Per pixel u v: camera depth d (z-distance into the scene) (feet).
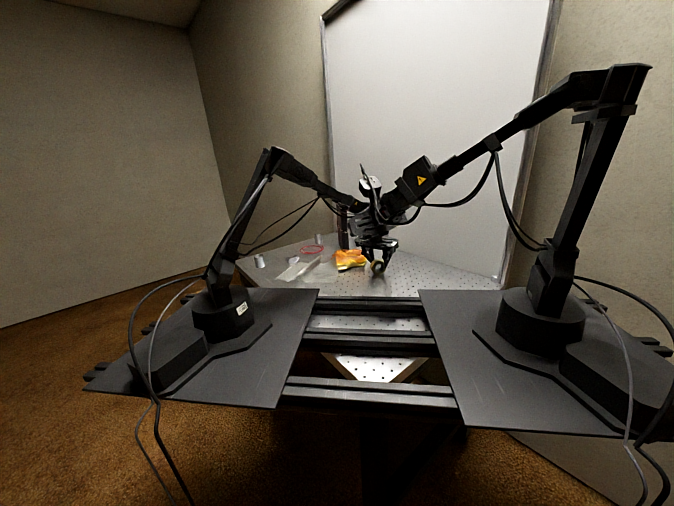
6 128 6.073
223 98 7.335
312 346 1.817
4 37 5.733
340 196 2.185
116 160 7.568
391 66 2.912
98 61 6.830
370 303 2.148
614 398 1.073
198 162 9.031
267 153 1.845
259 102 5.876
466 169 2.560
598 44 1.886
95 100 6.974
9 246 6.552
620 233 2.089
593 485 2.785
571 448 2.857
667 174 1.816
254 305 2.157
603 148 1.113
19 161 6.333
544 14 1.810
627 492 2.554
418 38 2.580
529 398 1.223
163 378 1.378
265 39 5.014
